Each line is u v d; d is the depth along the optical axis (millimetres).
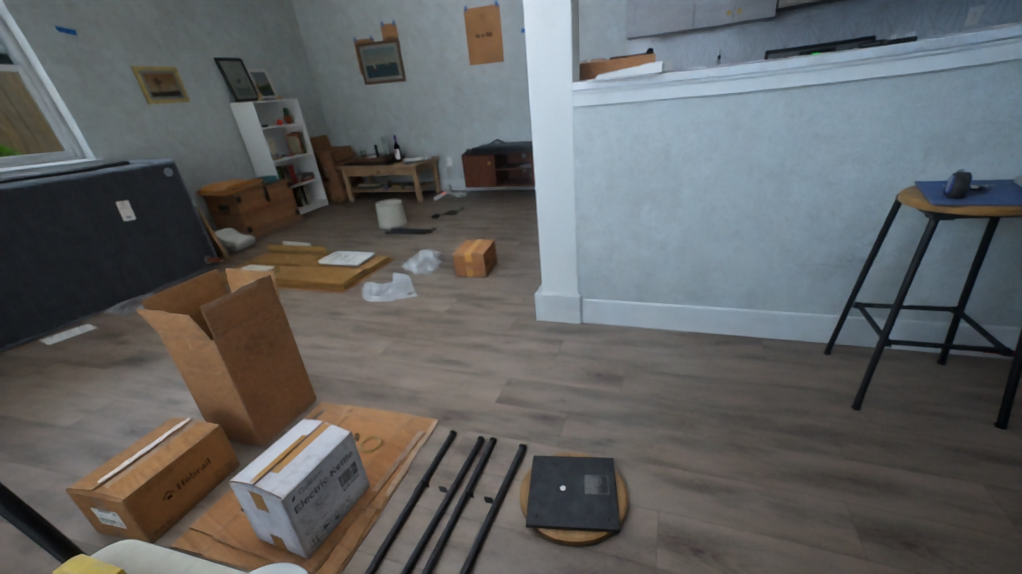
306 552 1298
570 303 2373
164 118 4131
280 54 5206
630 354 2118
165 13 4118
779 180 1841
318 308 2888
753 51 4139
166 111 4144
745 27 4083
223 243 4083
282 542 1321
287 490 1222
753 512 1340
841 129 1707
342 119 5794
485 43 4829
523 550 1291
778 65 1649
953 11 3686
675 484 1447
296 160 5443
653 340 2208
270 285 1741
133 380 2309
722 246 2027
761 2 3733
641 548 1268
